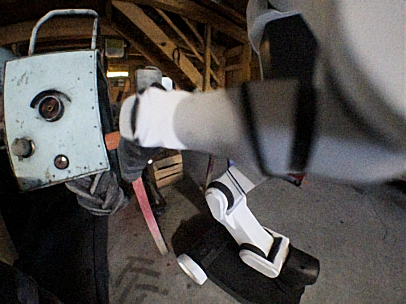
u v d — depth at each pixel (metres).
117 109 3.695
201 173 1.677
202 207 1.120
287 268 0.368
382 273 0.284
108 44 1.979
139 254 0.652
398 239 0.406
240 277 0.457
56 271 0.357
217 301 0.439
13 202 0.329
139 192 0.562
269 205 1.127
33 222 0.287
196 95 0.114
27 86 0.229
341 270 0.446
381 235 0.527
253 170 0.355
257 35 0.210
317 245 0.667
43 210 0.474
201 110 0.098
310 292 0.399
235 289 0.405
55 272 0.348
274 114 0.060
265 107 0.064
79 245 0.580
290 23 0.152
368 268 0.369
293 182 1.469
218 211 0.483
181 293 0.471
